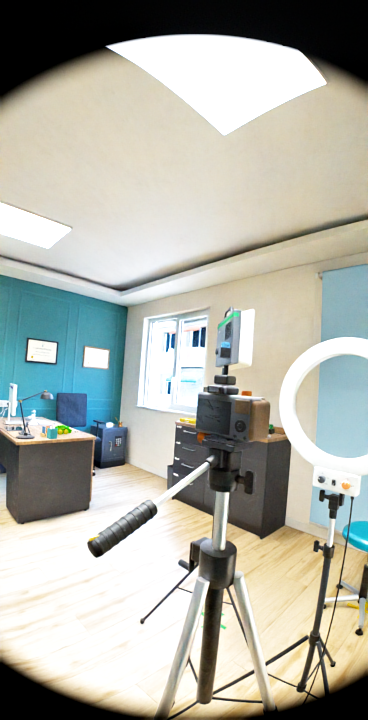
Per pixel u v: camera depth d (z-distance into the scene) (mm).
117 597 1684
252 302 3313
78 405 4345
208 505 2970
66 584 1744
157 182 2030
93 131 1554
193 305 3967
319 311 2776
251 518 2615
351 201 2039
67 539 2300
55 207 2374
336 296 2550
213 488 538
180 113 1421
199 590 508
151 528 2640
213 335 3685
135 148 1697
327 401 2570
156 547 2320
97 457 4416
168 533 2570
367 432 2327
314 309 2812
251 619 527
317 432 2617
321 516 2540
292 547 2424
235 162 1779
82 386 4543
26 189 2108
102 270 3834
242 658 1281
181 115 1434
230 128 1479
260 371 3184
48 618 1427
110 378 4886
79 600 1614
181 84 1214
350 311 2463
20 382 3896
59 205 2345
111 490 3511
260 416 521
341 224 2364
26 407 3960
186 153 1727
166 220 2547
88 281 4263
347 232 2219
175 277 3617
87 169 1897
